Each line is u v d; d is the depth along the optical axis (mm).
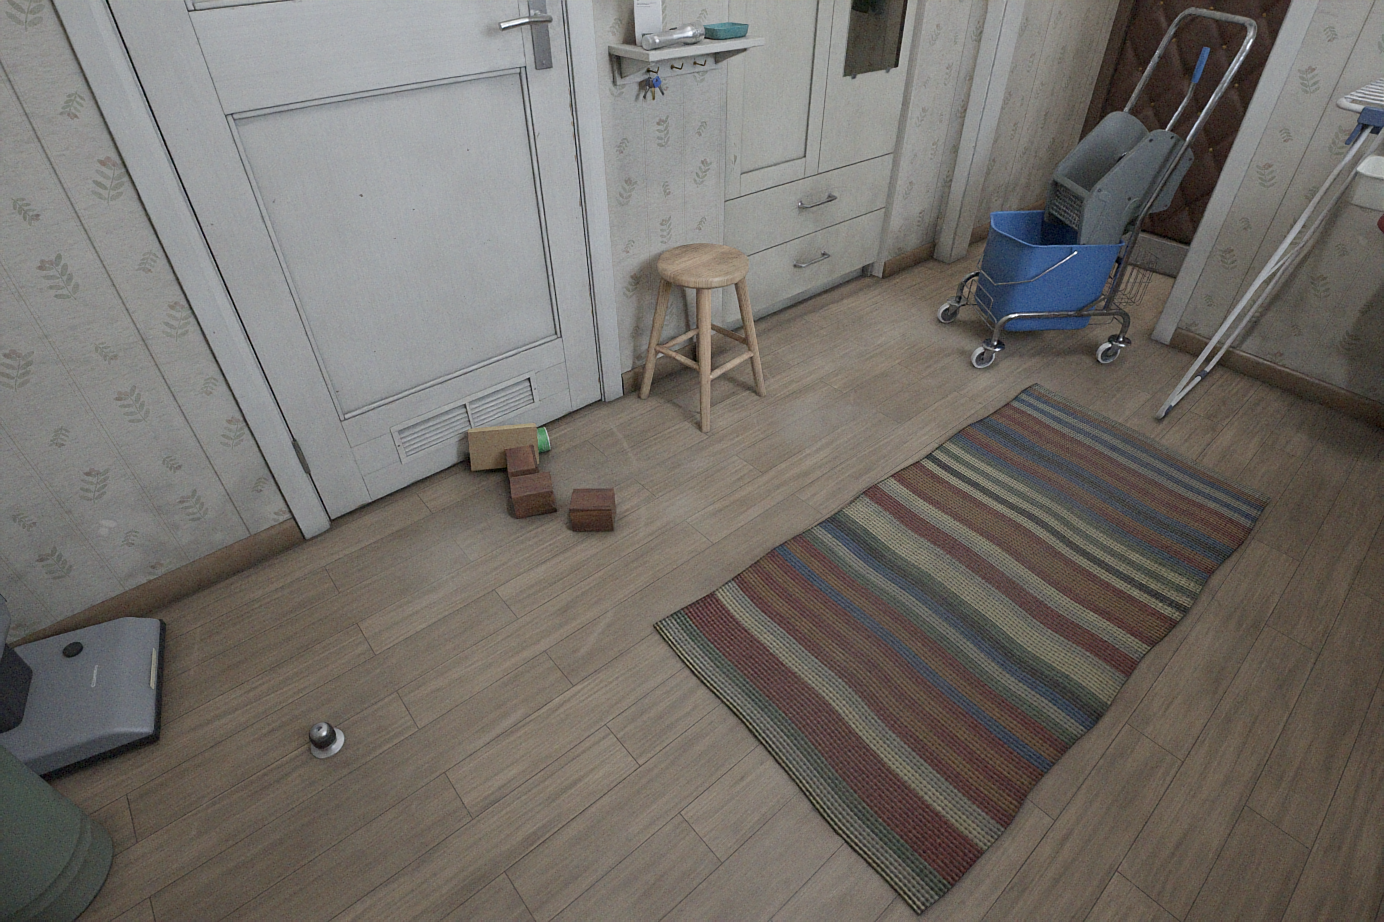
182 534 1467
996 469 1845
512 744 1252
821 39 2012
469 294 1667
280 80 1201
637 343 2093
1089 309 2178
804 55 2010
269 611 1489
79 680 1258
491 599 1517
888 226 2678
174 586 1495
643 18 1513
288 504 1588
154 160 1125
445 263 1589
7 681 1175
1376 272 1869
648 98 1711
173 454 1380
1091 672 1348
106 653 1311
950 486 1790
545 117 1562
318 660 1391
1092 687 1321
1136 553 1600
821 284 2683
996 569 1569
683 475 1843
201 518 1479
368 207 1418
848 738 1251
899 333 2443
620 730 1274
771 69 1956
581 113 1603
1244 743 1231
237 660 1389
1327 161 1853
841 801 1158
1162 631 1422
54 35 978
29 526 1262
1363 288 1907
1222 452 1907
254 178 1258
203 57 1113
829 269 2584
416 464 1785
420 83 1360
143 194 1137
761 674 1356
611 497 1662
